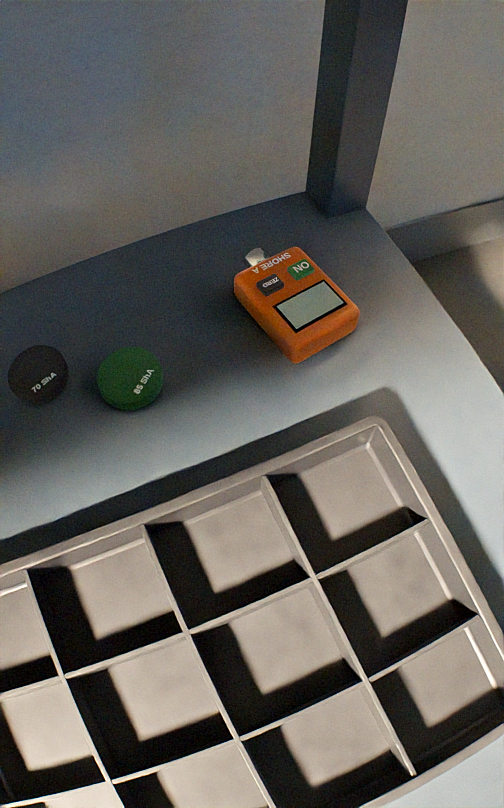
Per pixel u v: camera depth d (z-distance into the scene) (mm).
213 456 340
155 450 341
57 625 284
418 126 583
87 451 340
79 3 314
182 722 262
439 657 279
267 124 505
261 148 530
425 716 262
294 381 366
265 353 376
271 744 256
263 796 241
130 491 329
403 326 389
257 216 438
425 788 244
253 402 358
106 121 426
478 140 643
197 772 248
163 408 355
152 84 412
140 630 286
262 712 265
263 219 436
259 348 377
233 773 248
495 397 363
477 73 530
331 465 334
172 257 416
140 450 341
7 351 374
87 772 244
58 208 485
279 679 275
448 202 745
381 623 289
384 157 612
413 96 536
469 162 679
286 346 359
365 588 299
